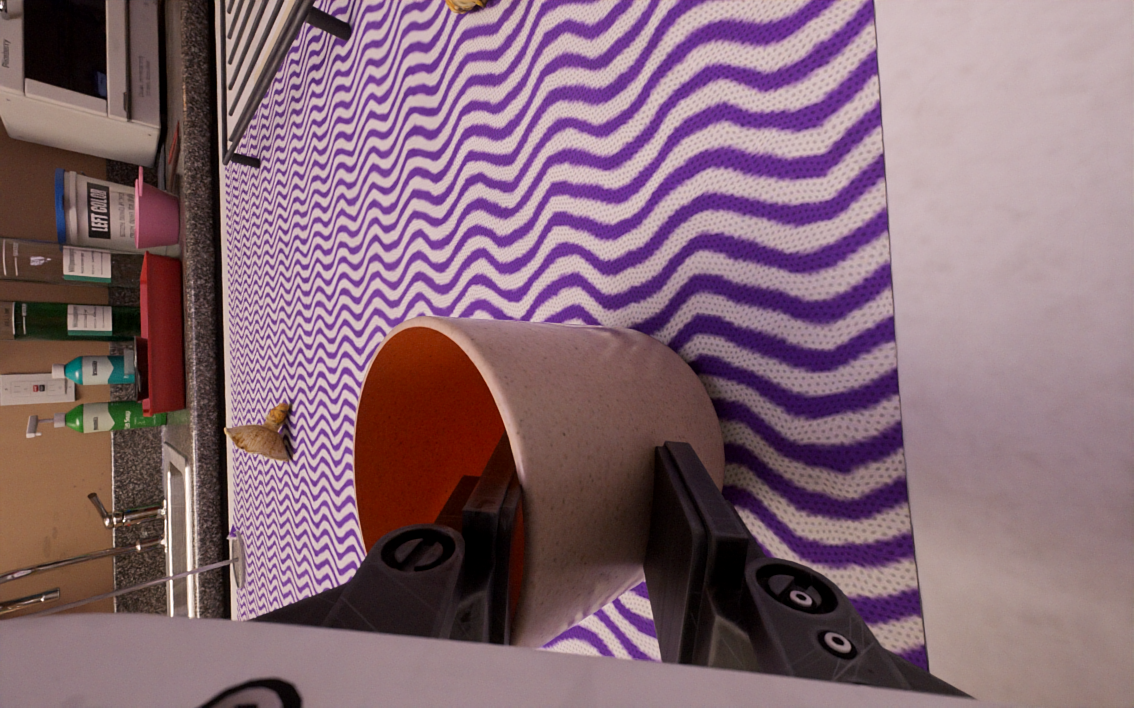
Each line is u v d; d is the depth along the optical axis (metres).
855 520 0.111
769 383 0.125
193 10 0.804
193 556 0.759
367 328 0.321
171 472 1.090
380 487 0.133
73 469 1.076
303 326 0.428
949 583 0.099
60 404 1.069
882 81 0.107
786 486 0.122
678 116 0.144
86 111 0.912
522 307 0.200
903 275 0.104
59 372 0.995
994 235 0.093
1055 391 0.088
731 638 0.057
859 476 0.110
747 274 0.129
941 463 0.100
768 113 0.124
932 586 0.101
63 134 0.981
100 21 1.018
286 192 0.463
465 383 0.148
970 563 0.097
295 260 0.444
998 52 0.093
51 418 1.058
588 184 0.171
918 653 0.102
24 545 1.015
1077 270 0.086
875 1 0.107
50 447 1.053
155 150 1.067
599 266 0.168
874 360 0.108
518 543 0.078
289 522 0.470
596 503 0.085
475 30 0.222
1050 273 0.088
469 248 0.229
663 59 0.148
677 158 0.144
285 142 0.464
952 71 0.098
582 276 0.174
